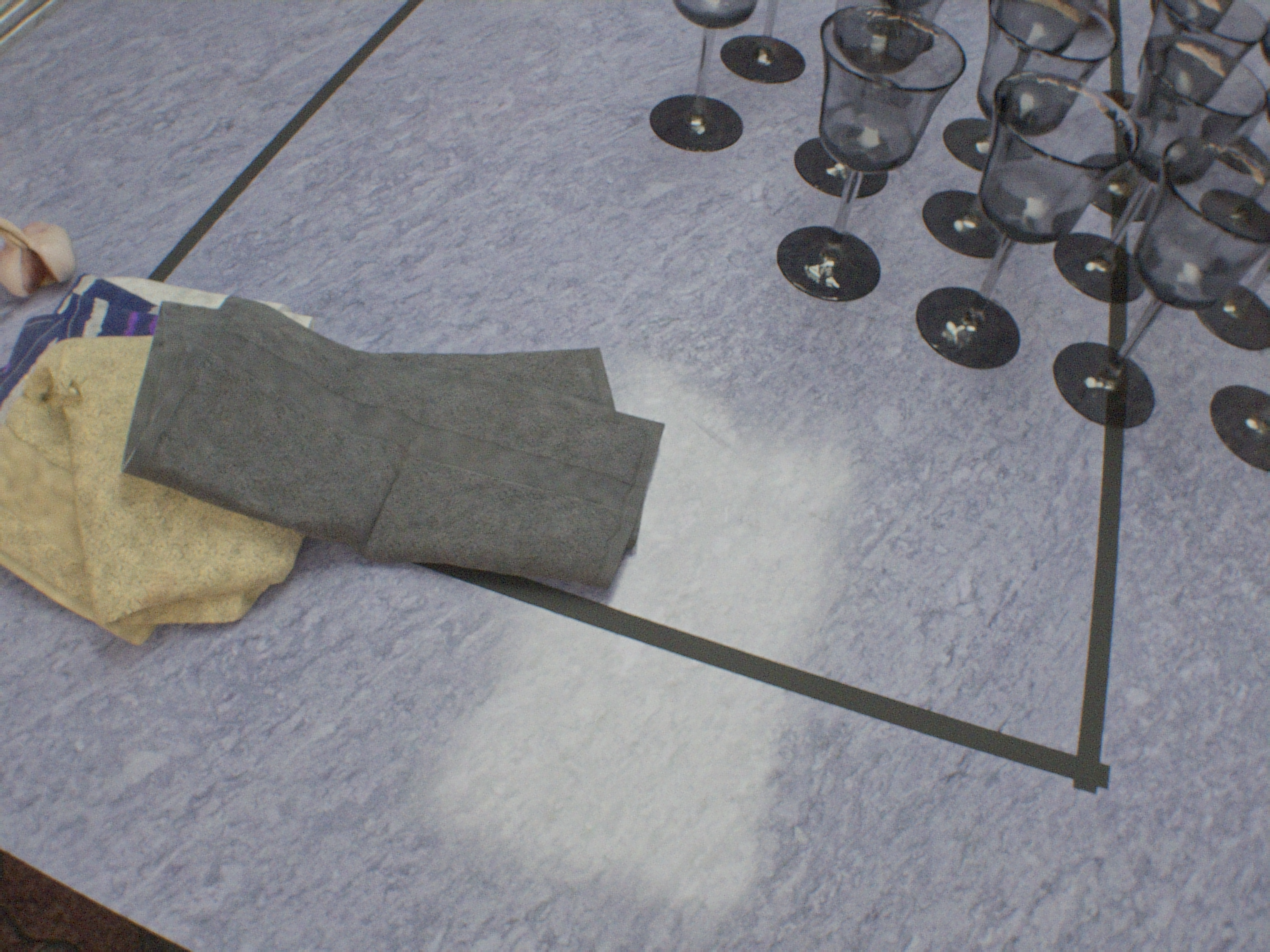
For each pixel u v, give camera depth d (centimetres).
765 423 61.4
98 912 113.2
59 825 44.6
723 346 64.8
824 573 55.6
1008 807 48.4
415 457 56.5
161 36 82.4
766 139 77.6
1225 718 51.6
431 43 82.8
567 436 57.9
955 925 44.9
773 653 52.7
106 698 48.6
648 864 46.0
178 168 72.0
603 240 69.7
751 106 80.1
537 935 43.8
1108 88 86.8
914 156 77.9
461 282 66.6
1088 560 57.1
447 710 49.8
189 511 50.0
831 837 47.2
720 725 50.2
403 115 76.8
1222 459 62.2
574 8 87.3
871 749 49.9
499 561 52.8
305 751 48.0
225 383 50.9
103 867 43.7
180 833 45.1
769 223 71.9
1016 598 55.4
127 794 45.9
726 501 58.0
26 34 82.5
